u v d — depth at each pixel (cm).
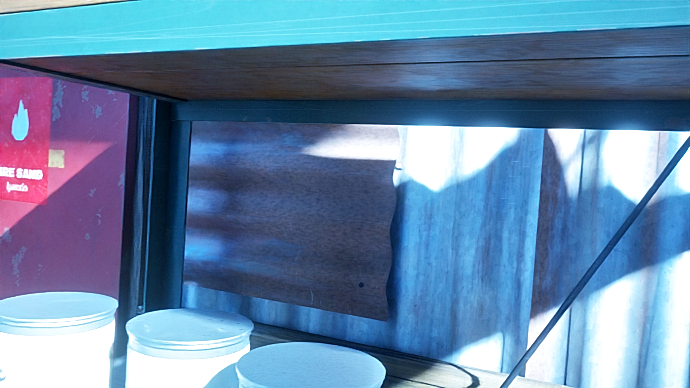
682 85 46.5
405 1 25.0
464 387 66.7
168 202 82.2
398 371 70.3
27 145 98.1
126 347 90.8
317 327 82.0
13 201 99.8
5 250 100.8
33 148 97.4
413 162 75.4
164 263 82.6
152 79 62.6
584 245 66.5
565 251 68.0
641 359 64.1
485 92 56.6
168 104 81.0
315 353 44.1
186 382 45.2
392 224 77.8
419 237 75.4
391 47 39.7
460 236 72.7
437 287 75.1
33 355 48.5
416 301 75.5
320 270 78.8
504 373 68.8
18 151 99.2
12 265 100.0
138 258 89.8
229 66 51.4
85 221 91.8
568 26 22.1
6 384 48.7
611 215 64.4
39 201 96.7
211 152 87.7
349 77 53.0
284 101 72.9
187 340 45.2
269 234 83.8
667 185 62.7
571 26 22.0
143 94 73.9
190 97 77.2
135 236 90.1
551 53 38.4
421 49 39.7
